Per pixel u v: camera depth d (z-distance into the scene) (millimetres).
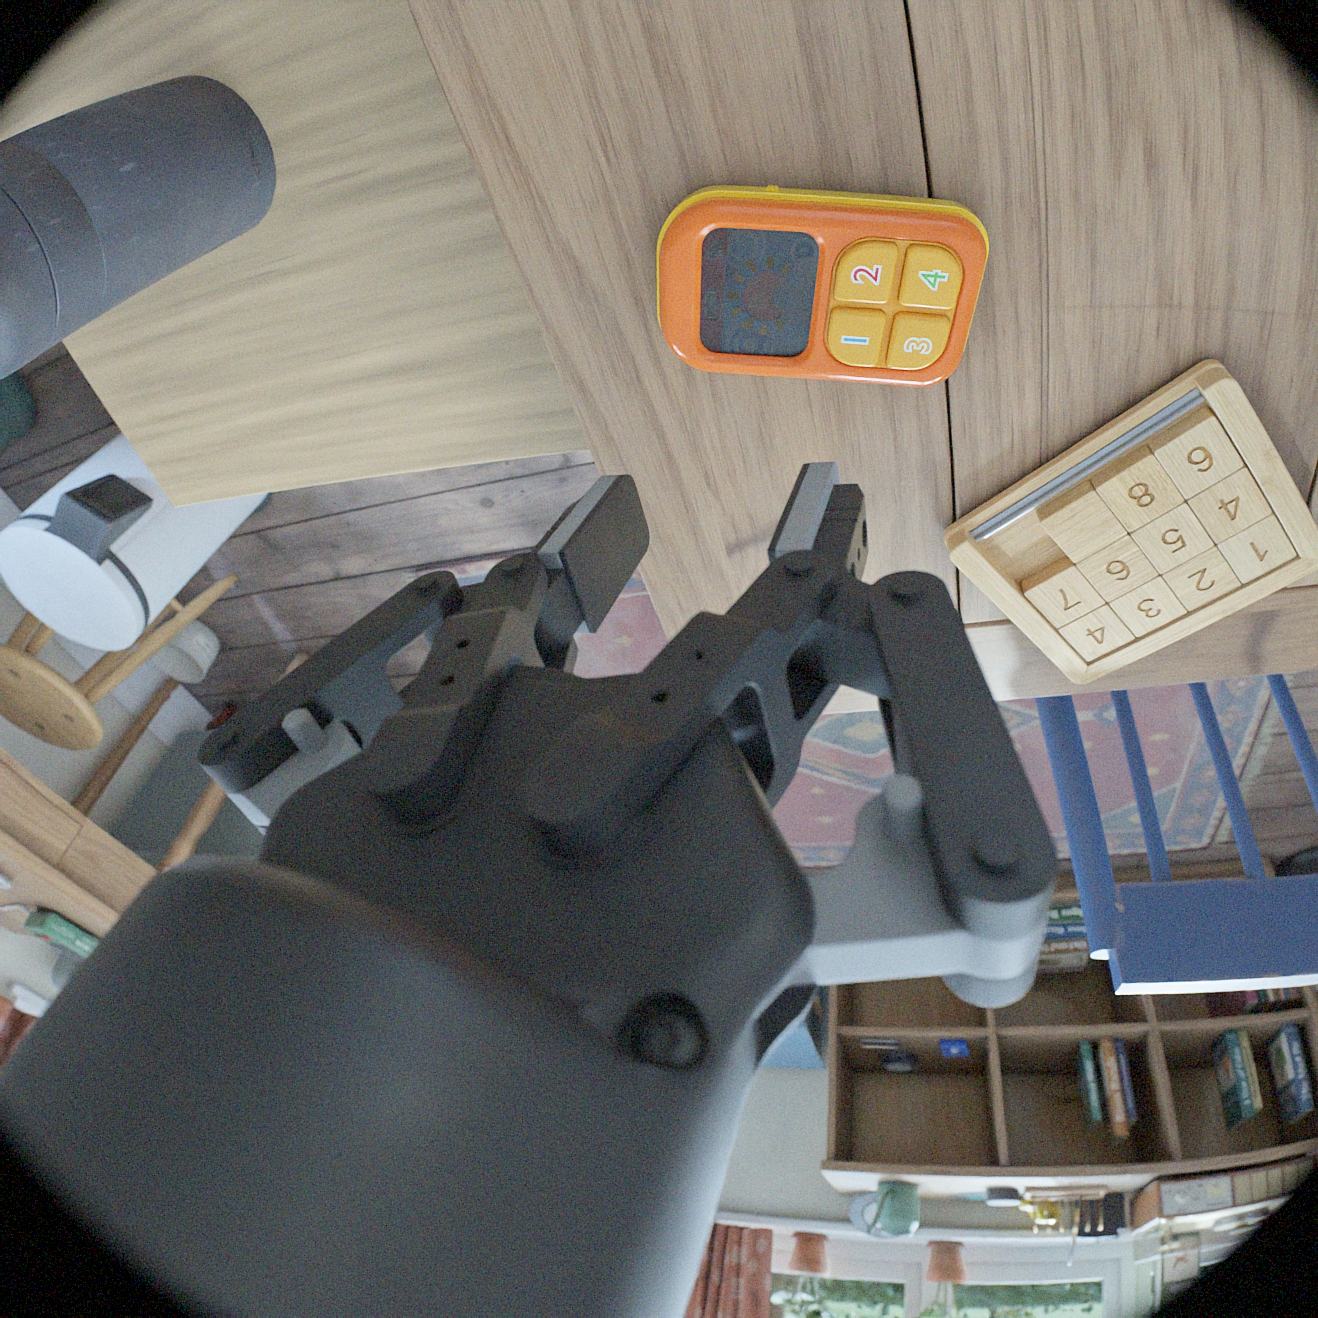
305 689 131
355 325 439
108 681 1330
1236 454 309
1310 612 382
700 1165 64
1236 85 225
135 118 291
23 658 1161
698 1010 72
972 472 359
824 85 256
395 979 56
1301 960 433
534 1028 57
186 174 313
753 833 86
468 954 61
